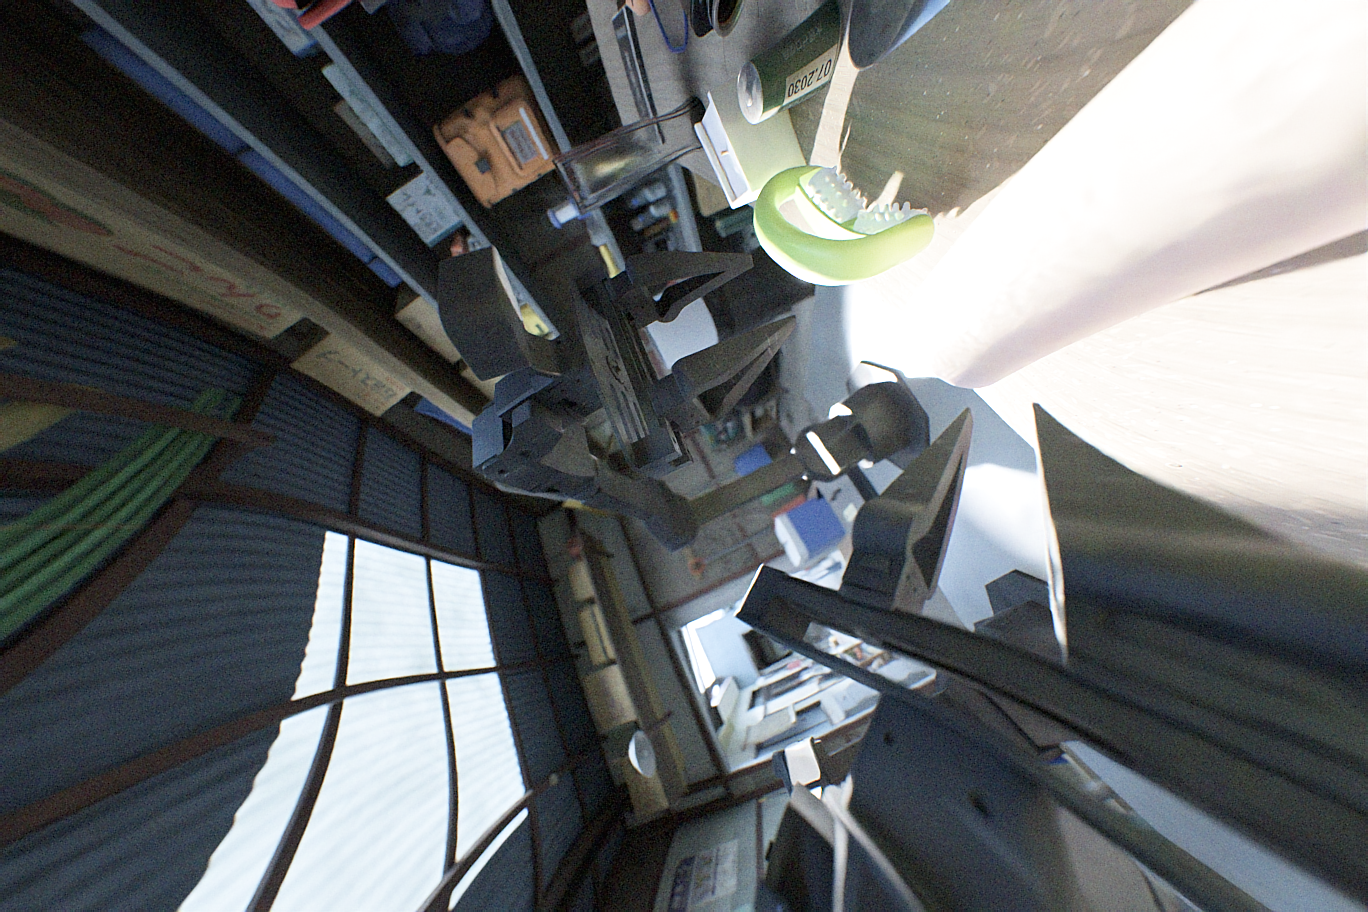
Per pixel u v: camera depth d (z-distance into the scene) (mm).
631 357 194
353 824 1164
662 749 2313
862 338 513
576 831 2049
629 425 194
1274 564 53
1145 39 117
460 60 1057
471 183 1076
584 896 1912
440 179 988
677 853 2074
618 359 238
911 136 171
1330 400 121
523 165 1078
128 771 868
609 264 1609
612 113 1219
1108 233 88
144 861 920
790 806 79
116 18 737
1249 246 86
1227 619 53
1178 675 54
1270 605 51
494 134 979
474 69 1079
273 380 1549
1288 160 76
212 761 992
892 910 59
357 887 1138
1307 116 73
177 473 841
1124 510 66
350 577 1502
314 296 1014
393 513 2046
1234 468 138
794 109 234
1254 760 51
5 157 753
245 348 1434
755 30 231
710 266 200
